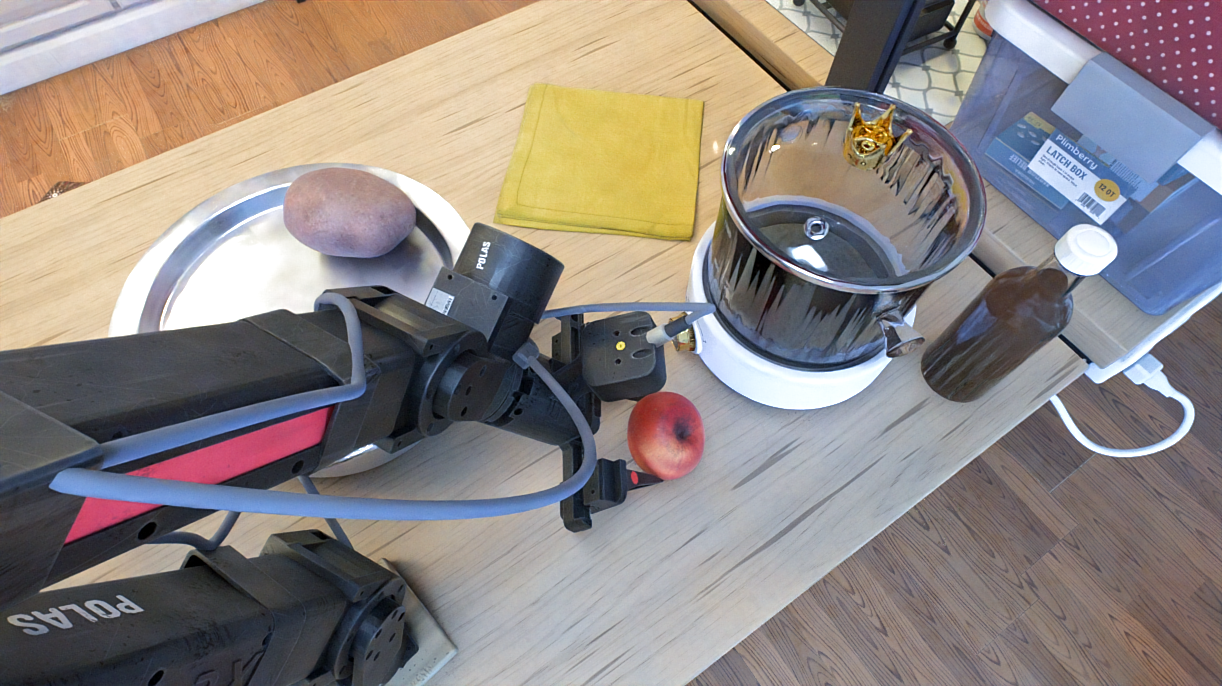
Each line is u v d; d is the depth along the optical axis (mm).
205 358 220
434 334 311
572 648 486
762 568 515
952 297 633
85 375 186
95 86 1998
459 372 329
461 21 2163
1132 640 1331
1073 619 1347
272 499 154
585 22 808
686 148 712
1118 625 1343
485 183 688
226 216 529
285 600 304
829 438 565
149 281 494
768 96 754
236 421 177
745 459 555
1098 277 647
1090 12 535
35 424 141
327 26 2140
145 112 1952
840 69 679
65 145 1887
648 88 757
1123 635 1335
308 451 254
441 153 706
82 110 1951
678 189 687
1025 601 1361
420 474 544
